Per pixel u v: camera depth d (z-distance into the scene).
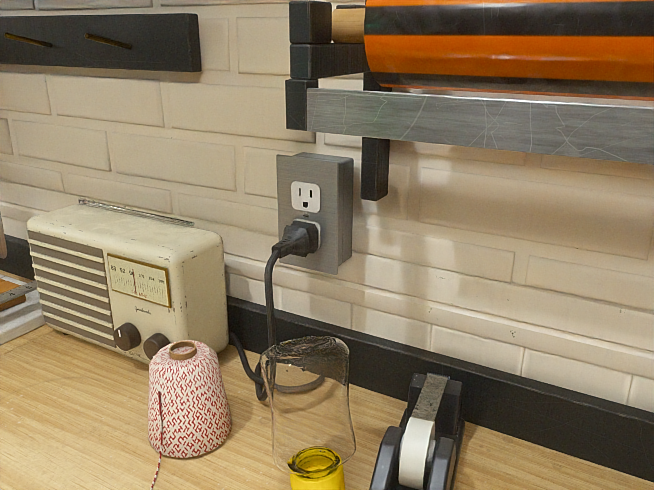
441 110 0.353
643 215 0.458
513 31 0.334
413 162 0.547
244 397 0.614
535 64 0.339
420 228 0.565
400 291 0.588
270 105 0.604
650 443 0.488
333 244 0.558
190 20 0.600
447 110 0.351
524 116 0.330
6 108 0.834
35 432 0.559
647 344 0.482
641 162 0.307
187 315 0.609
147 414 0.586
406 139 0.370
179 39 0.609
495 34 0.340
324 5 0.398
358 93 0.377
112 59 0.667
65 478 0.502
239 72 0.611
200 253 0.611
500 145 0.342
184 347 0.539
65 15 0.685
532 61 0.339
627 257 0.477
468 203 0.528
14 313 0.756
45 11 0.737
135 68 0.653
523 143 0.335
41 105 0.791
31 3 0.741
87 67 0.693
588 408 0.506
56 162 0.820
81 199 0.735
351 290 0.618
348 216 0.578
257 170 0.638
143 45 0.636
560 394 0.520
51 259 0.676
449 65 0.366
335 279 0.630
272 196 0.639
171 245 0.598
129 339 0.626
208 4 0.606
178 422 0.512
